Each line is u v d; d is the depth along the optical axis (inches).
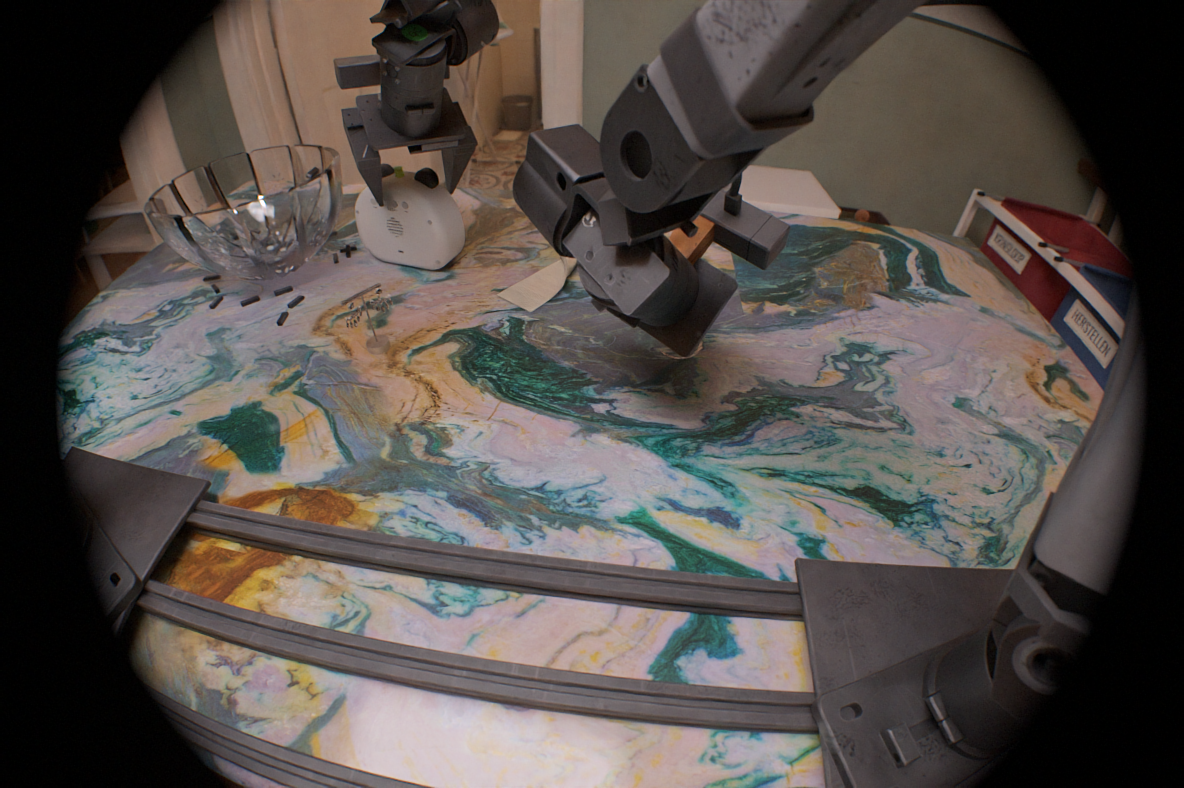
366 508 14.08
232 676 10.22
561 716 10.28
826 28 5.80
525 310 22.15
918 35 38.18
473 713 10.22
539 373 18.90
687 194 9.55
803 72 6.53
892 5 5.47
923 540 13.82
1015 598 6.54
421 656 10.37
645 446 16.30
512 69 156.68
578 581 11.90
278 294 22.50
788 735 10.02
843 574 11.94
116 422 15.96
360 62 18.05
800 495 15.01
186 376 18.04
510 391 18.08
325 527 12.64
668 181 8.88
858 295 24.38
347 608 11.81
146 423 16.04
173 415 16.42
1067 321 31.65
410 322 21.15
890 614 11.12
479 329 20.92
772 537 13.87
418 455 15.66
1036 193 46.04
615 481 15.18
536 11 143.67
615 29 41.33
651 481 15.23
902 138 44.87
